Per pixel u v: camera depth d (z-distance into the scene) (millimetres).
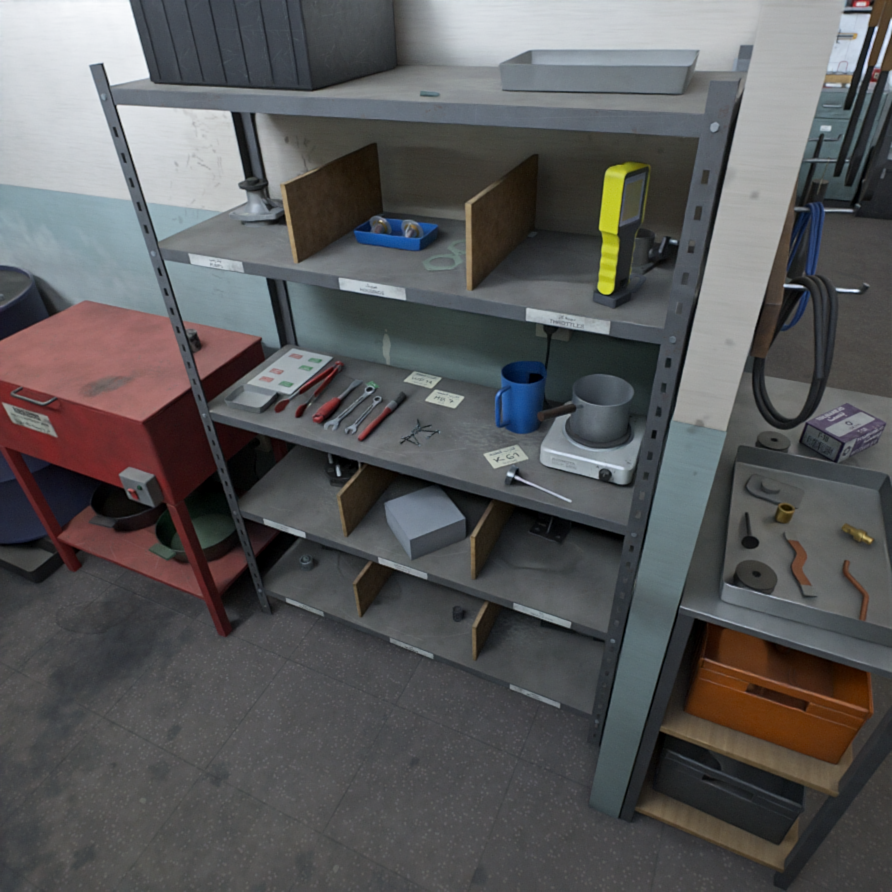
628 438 1458
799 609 1109
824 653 1086
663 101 952
